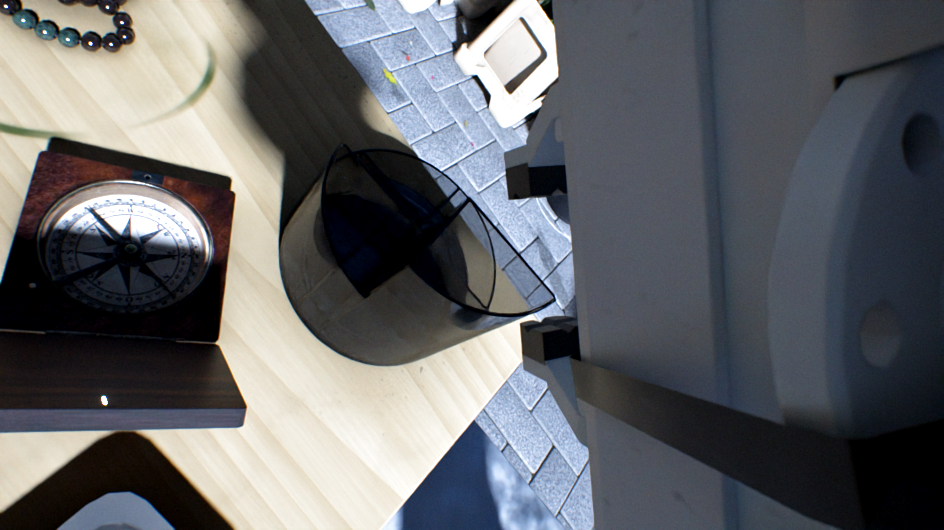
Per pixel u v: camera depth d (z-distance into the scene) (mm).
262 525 260
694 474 83
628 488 99
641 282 89
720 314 76
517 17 1499
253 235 312
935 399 52
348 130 382
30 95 270
